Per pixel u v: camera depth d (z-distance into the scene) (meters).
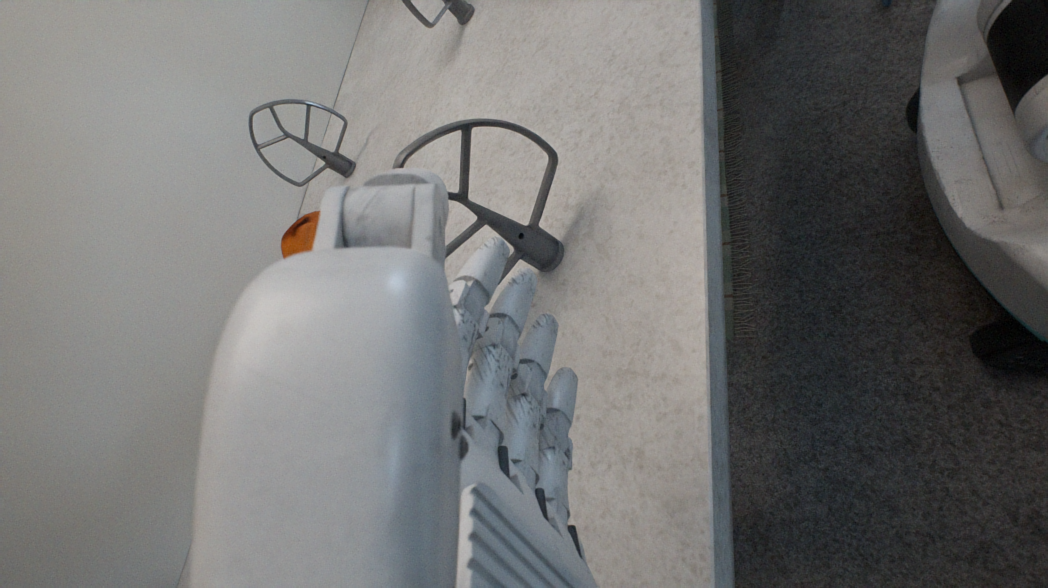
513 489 0.100
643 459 0.272
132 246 0.639
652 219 0.327
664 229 0.317
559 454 0.151
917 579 0.718
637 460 0.275
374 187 0.060
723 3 1.369
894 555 0.743
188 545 0.643
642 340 0.299
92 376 0.590
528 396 0.149
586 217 0.369
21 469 0.533
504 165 0.467
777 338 0.965
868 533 0.772
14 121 0.567
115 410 0.603
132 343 0.625
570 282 0.356
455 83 0.601
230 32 0.779
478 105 0.542
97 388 0.592
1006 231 0.532
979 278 0.611
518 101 0.490
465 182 0.301
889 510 0.765
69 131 0.605
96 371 0.594
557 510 0.133
